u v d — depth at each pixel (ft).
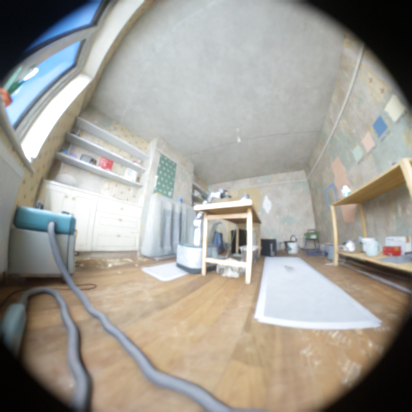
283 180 10.717
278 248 9.183
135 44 1.922
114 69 2.665
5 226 0.630
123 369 0.507
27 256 0.963
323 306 1.234
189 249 4.148
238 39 1.873
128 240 5.380
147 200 6.542
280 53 1.969
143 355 0.679
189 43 2.150
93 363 0.444
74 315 0.928
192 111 5.441
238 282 3.107
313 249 7.482
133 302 1.753
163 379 0.465
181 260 4.406
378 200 1.835
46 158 2.220
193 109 5.309
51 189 2.615
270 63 2.468
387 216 1.464
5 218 0.627
